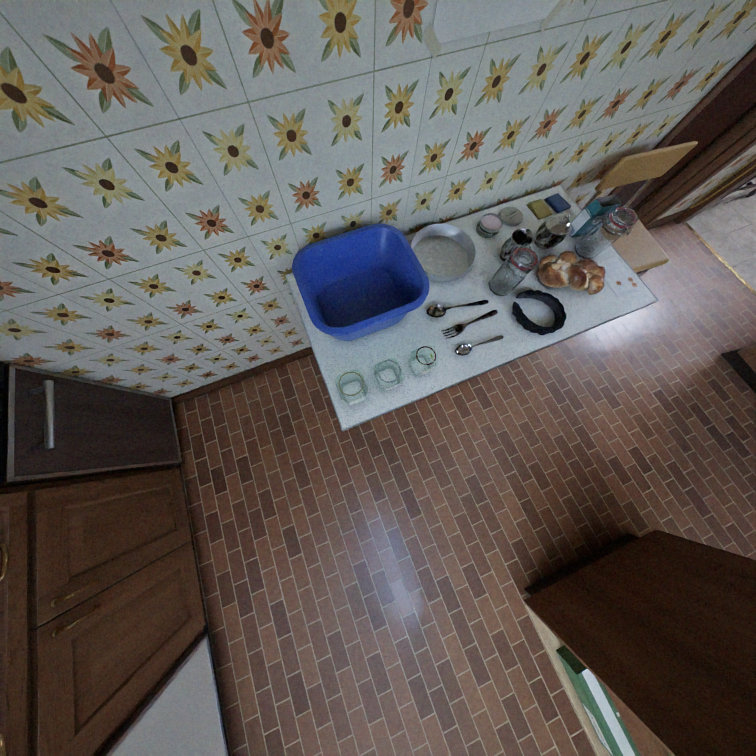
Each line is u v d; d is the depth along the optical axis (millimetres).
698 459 1396
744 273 1762
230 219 634
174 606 990
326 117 520
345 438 1429
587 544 1275
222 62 403
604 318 808
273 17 382
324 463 1389
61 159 431
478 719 1082
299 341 1386
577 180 1031
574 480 1364
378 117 555
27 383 793
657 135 967
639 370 1550
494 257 879
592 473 1375
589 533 1290
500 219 897
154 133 446
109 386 1062
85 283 641
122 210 531
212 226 633
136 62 372
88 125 409
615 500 1335
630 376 1539
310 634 1167
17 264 547
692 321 1651
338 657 1143
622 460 1395
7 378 753
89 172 459
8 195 446
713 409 1479
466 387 1518
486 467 1383
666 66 713
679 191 1570
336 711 1089
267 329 1155
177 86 407
